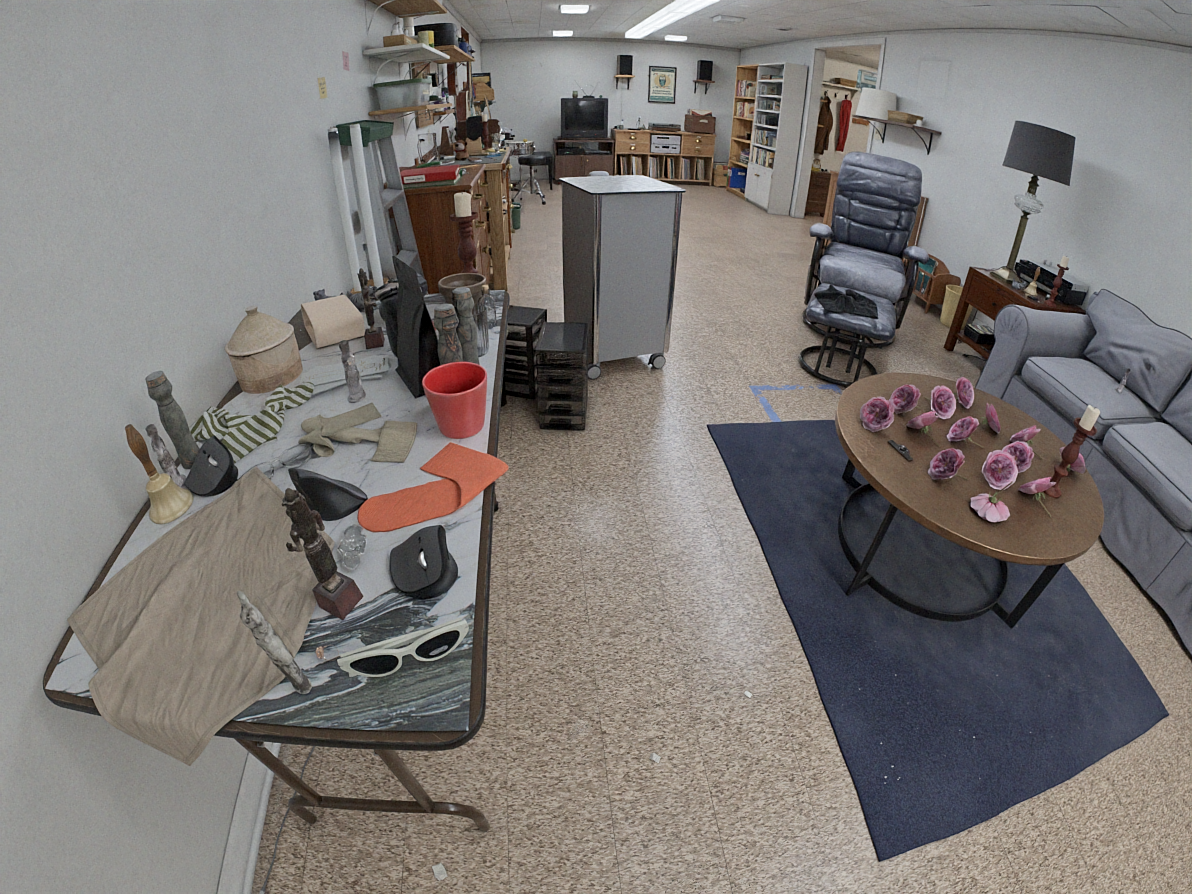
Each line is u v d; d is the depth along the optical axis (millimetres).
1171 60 1241
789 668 1295
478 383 875
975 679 1199
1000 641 1287
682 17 4036
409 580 598
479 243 2672
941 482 1233
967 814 906
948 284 3284
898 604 1425
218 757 855
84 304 608
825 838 928
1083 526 1074
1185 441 1377
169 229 813
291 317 1401
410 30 2183
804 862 890
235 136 1004
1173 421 1456
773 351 2797
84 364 617
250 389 979
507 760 1107
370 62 1918
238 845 816
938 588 1472
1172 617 1188
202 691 472
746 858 912
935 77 3060
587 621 1434
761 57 5923
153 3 604
